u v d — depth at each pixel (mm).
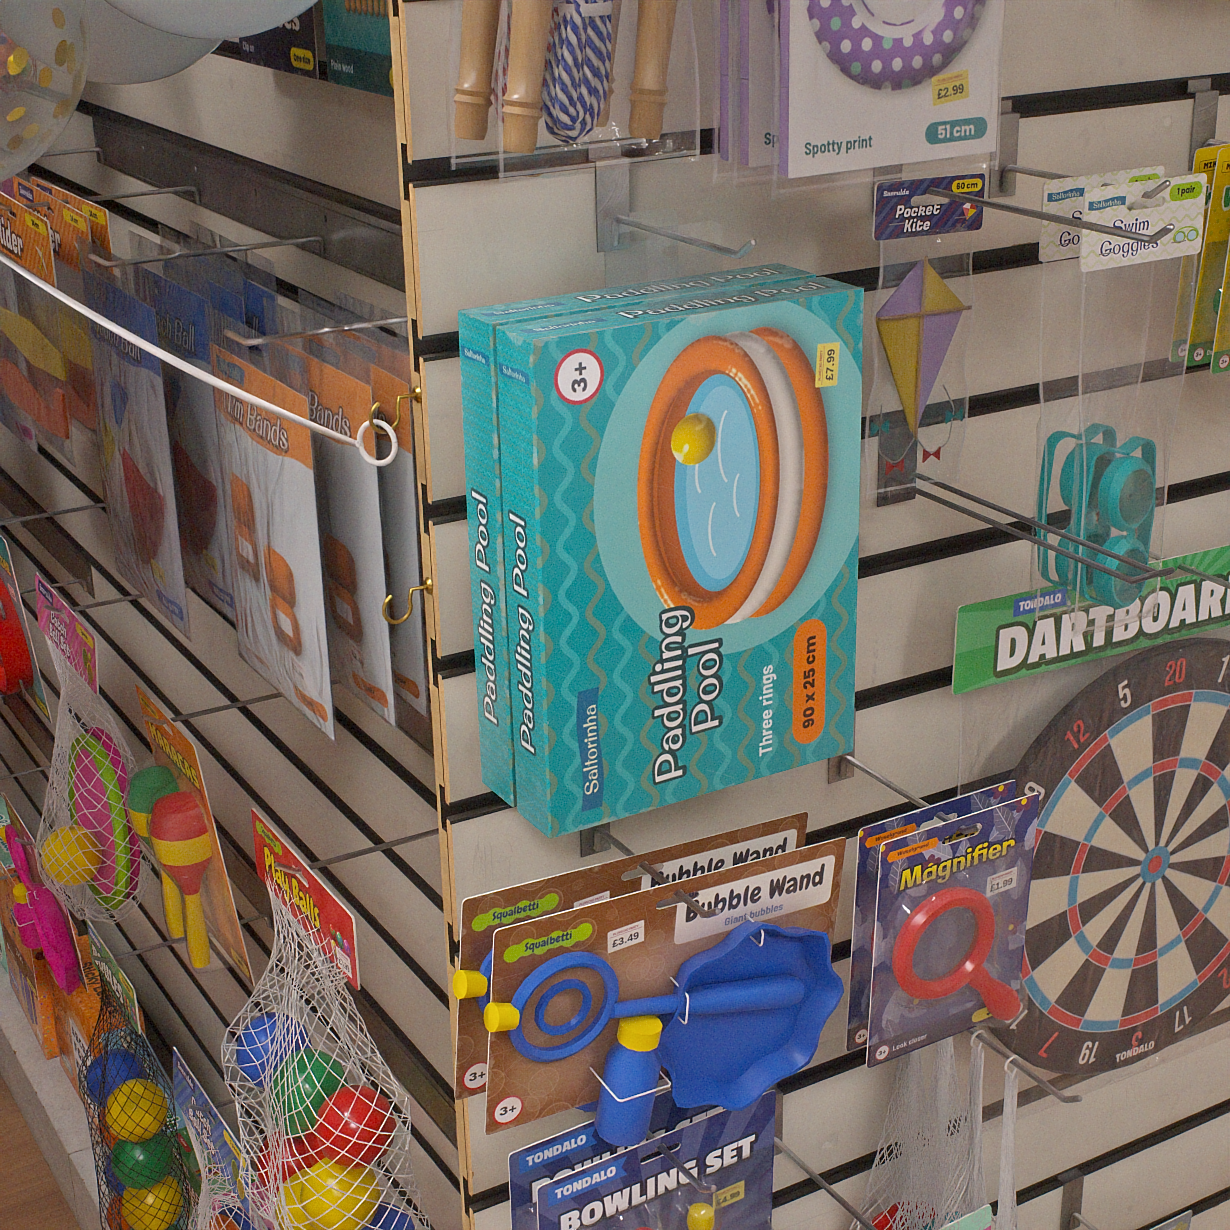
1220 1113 1785
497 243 1156
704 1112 1394
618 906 1216
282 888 1529
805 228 1262
